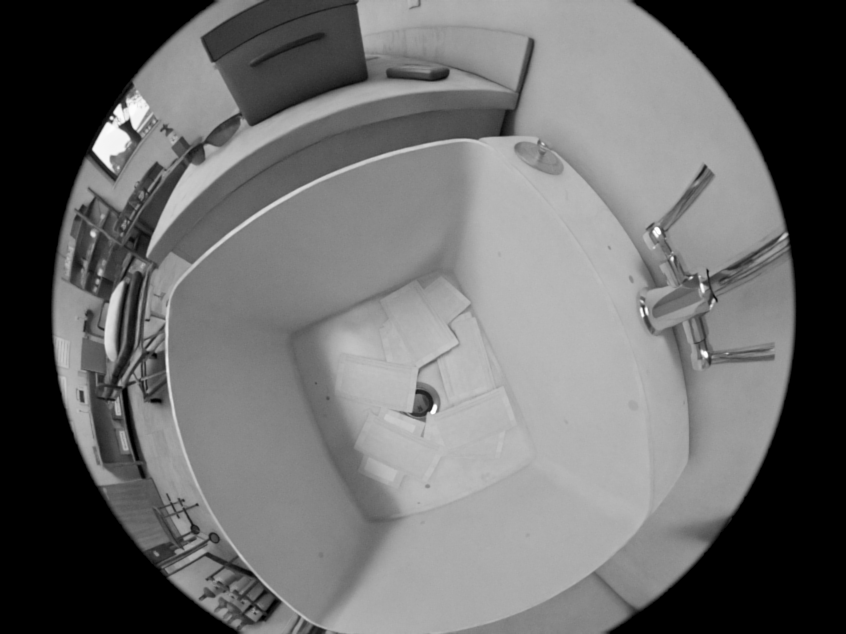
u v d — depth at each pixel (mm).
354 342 436
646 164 93
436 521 274
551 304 209
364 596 91
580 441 204
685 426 86
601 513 120
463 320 437
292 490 212
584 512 143
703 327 63
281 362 378
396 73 174
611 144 119
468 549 176
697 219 63
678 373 108
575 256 152
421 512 317
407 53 275
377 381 406
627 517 81
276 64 95
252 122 162
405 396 397
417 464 352
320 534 185
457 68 217
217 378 197
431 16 130
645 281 140
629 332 125
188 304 175
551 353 235
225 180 142
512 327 313
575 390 203
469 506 291
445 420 383
